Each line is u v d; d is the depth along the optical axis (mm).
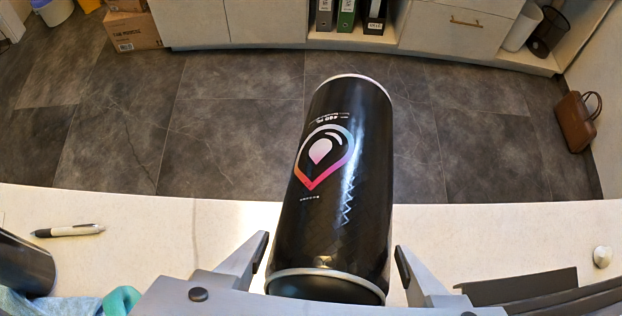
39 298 305
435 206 400
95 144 1421
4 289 294
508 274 364
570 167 1462
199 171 1385
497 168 1441
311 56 1663
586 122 1350
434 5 1310
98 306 313
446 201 1366
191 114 1500
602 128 1337
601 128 1346
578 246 378
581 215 398
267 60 1644
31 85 1580
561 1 1422
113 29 1499
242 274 125
